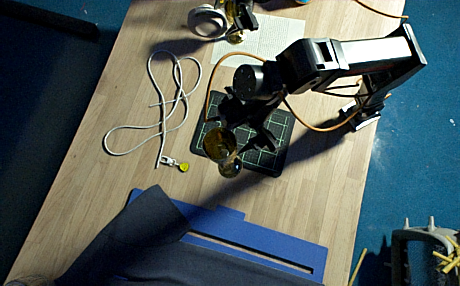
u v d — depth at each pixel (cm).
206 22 80.6
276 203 103.2
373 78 73.1
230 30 84.0
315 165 106.4
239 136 108.1
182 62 114.6
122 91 111.6
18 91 198.1
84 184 104.0
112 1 213.7
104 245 99.2
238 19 79.8
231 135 74.5
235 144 75.7
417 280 147.0
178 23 118.2
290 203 103.3
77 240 100.0
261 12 119.7
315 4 120.7
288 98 111.9
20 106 196.0
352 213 102.9
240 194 103.8
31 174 186.6
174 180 104.6
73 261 98.7
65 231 100.6
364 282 175.4
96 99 110.8
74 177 104.5
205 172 105.3
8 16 209.5
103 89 111.7
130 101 110.8
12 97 197.2
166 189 103.8
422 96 200.9
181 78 112.6
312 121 110.0
